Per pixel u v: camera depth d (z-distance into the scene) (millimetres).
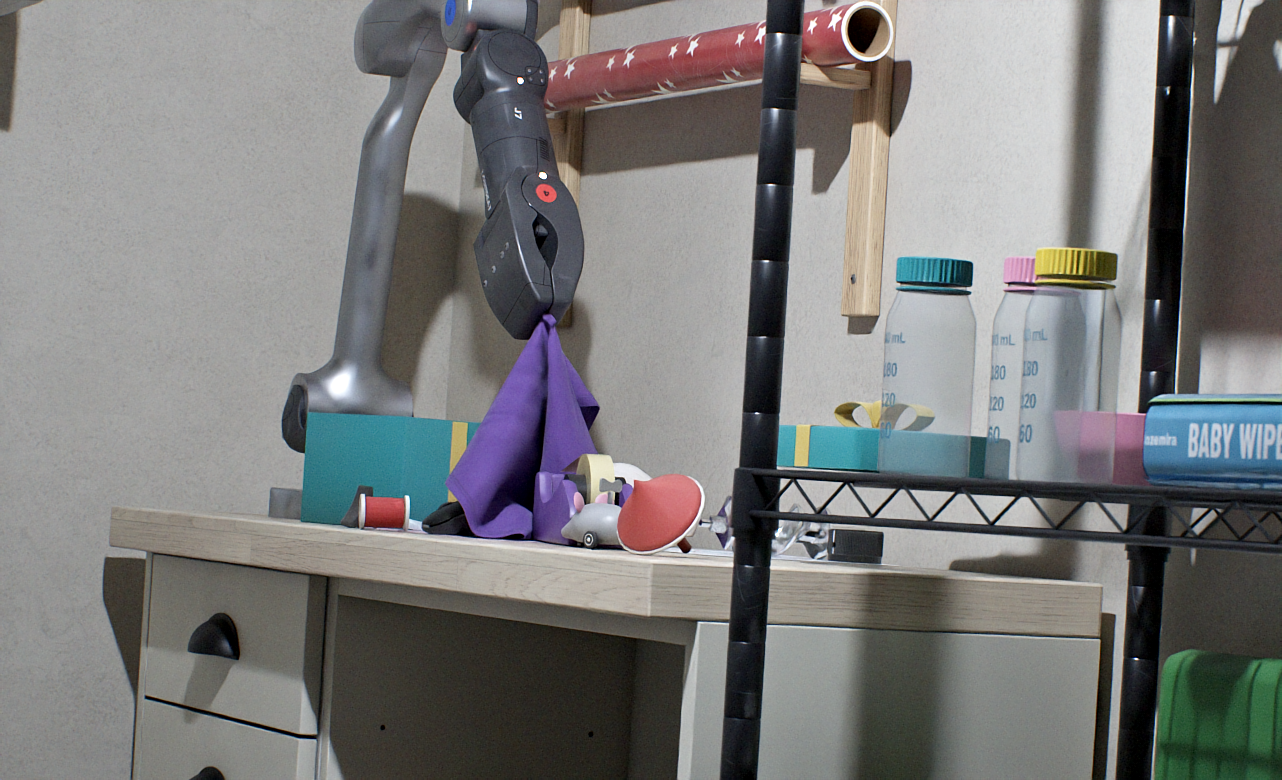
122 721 3584
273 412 3656
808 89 3073
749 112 3169
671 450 3262
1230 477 1988
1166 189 2501
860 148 2951
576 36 3475
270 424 3654
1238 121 2497
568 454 2920
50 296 3550
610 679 3212
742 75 3031
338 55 3686
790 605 2467
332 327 3684
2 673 3529
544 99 3375
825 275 3024
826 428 2576
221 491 3631
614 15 3435
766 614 2361
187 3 3613
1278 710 2274
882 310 2933
